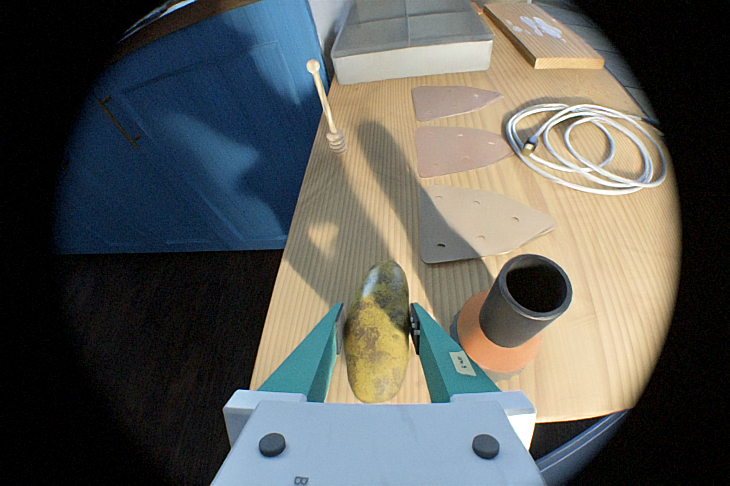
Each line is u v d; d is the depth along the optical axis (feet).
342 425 0.214
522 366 0.498
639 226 0.703
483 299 0.551
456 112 1.117
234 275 3.904
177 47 1.569
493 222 0.793
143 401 3.050
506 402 0.275
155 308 3.819
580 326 0.600
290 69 1.704
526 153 0.878
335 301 0.750
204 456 2.622
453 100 1.170
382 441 0.197
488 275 0.715
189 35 1.508
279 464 0.175
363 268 0.792
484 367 0.526
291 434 0.203
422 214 0.853
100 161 2.494
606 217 0.741
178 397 3.032
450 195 0.876
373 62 1.302
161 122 2.106
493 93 1.157
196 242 3.708
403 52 1.250
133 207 3.153
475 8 1.411
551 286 0.403
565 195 0.809
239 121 2.090
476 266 0.735
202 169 2.555
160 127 2.149
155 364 3.318
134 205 3.116
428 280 0.737
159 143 2.285
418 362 0.628
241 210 3.066
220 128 2.151
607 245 0.695
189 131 2.182
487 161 0.932
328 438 0.200
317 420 0.220
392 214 0.884
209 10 1.353
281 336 0.720
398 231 0.843
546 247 0.728
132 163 2.475
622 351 0.546
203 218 3.212
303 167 2.463
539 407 0.529
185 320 3.621
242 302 3.632
